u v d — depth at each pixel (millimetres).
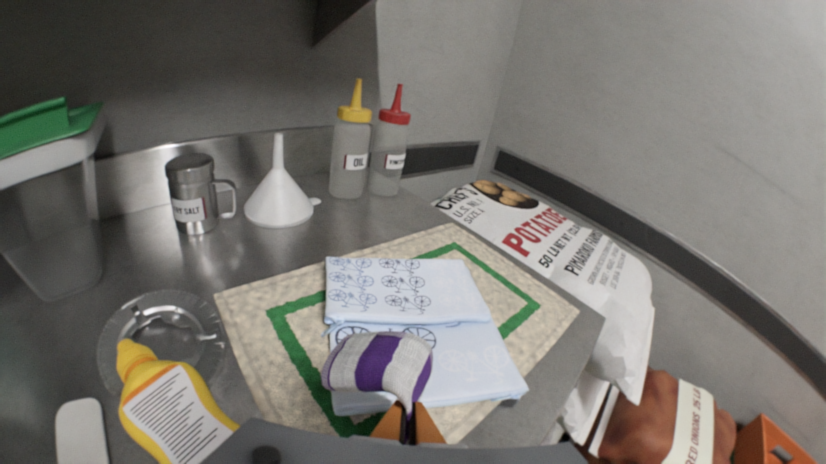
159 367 163
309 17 443
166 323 242
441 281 356
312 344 265
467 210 693
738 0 293
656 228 679
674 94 550
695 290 607
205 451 132
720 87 439
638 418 482
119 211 358
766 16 243
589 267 558
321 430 197
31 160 124
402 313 301
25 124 140
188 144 401
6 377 103
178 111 380
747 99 386
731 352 511
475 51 770
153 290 270
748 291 467
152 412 136
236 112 451
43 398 119
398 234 467
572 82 765
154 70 320
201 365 212
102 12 216
